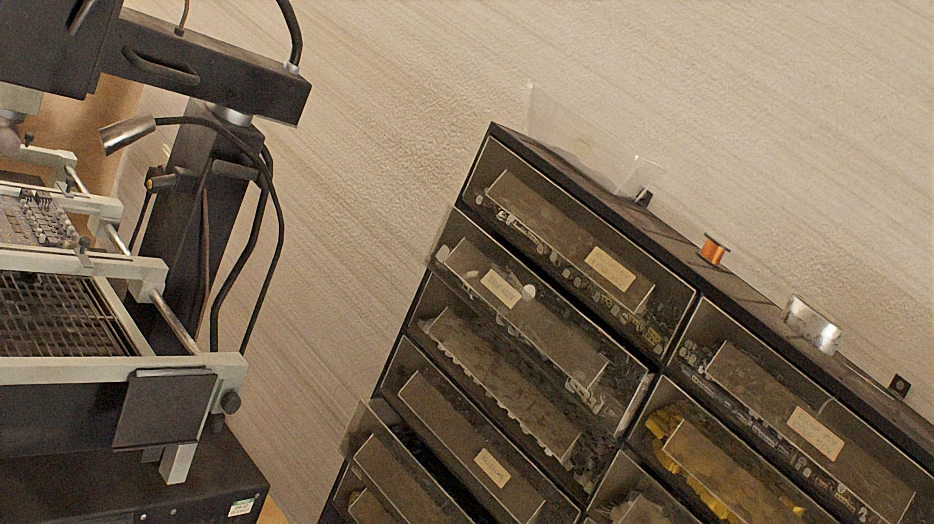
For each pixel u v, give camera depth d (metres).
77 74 0.717
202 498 0.847
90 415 0.779
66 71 0.707
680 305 0.814
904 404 0.667
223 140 0.907
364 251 1.070
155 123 0.737
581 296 0.687
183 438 0.806
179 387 0.769
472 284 0.734
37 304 0.814
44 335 0.779
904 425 0.561
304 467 1.116
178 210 0.934
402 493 0.756
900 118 0.702
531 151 0.720
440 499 0.784
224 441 0.953
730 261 0.792
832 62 0.741
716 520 0.609
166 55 0.810
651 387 0.644
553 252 0.704
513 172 0.811
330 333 1.099
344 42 1.114
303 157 1.148
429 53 1.025
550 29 0.924
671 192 0.831
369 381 1.054
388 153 1.055
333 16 1.130
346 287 1.086
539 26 0.933
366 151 1.078
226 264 1.237
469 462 0.746
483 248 0.836
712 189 0.806
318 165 1.129
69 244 0.802
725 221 0.797
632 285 0.681
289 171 1.164
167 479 0.828
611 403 0.651
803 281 0.749
